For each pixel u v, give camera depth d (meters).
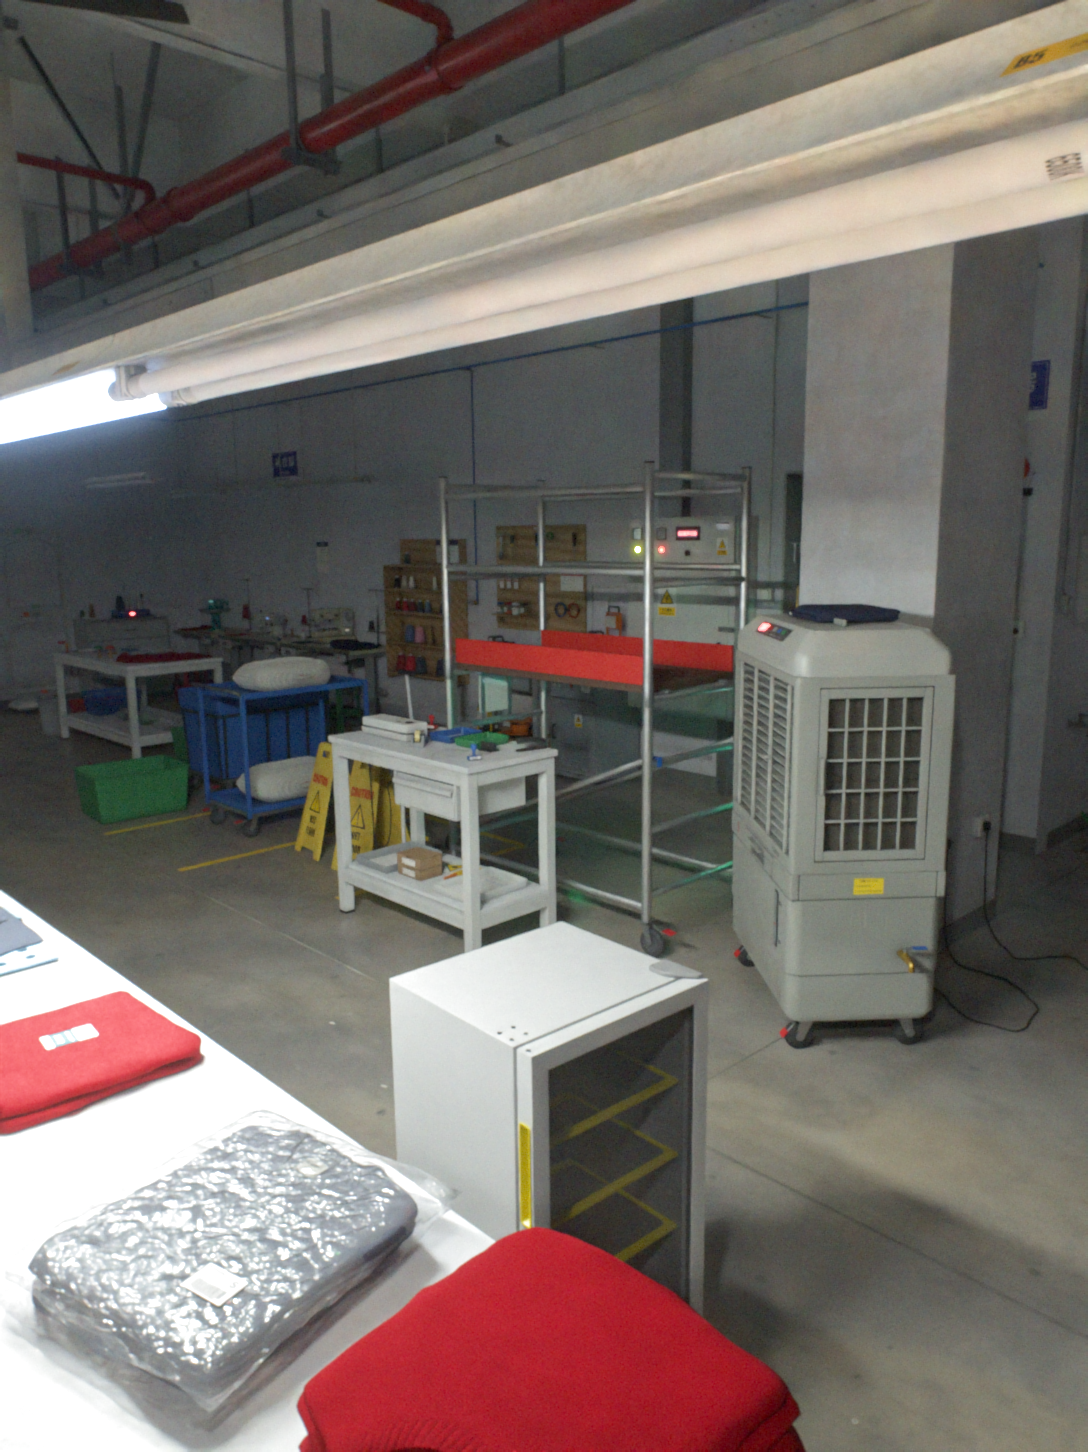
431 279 0.878
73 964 2.162
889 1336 2.338
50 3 2.900
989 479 4.238
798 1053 3.608
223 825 6.544
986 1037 3.706
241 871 5.640
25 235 10.133
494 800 4.404
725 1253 2.613
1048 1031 3.744
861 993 3.543
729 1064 3.539
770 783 3.715
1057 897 5.099
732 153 0.613
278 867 5.701
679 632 7.007
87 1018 1.826
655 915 4.922
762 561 6.750
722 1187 2.876
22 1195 1.403
